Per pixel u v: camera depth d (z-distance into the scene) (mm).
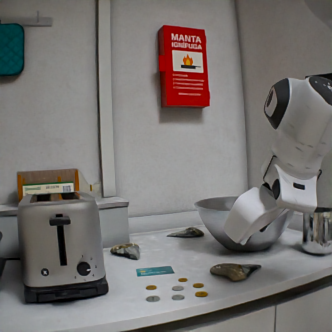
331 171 906
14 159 1009
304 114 440
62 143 1066
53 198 653
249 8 1220
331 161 904
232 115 1300
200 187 1249
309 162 470
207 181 1259
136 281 682
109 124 1098
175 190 1212
